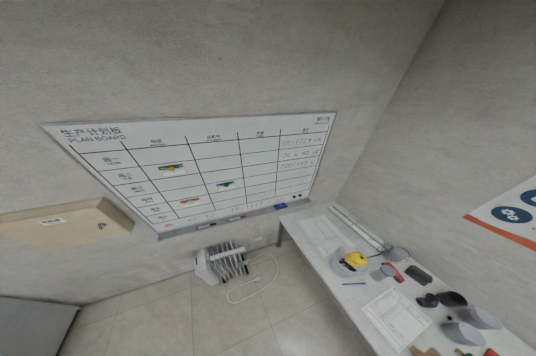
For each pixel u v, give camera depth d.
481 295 0.858
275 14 0.518
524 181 0.632
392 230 1.215
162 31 0.459
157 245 1.168
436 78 0.766
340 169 1.322
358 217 1.489
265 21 0.522
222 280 1.593
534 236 0.649
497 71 0.614
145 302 1.422
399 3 0.622
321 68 0.691
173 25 0.458
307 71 0.679
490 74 0.630
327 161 1.180
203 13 0.462
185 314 1.350
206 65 0.547
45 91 0.461
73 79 0.463
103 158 0.622
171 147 0.685
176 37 0.477
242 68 0.590
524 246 0.680
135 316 1.334
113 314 1.344
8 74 0.418
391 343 0.749
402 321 0.821
